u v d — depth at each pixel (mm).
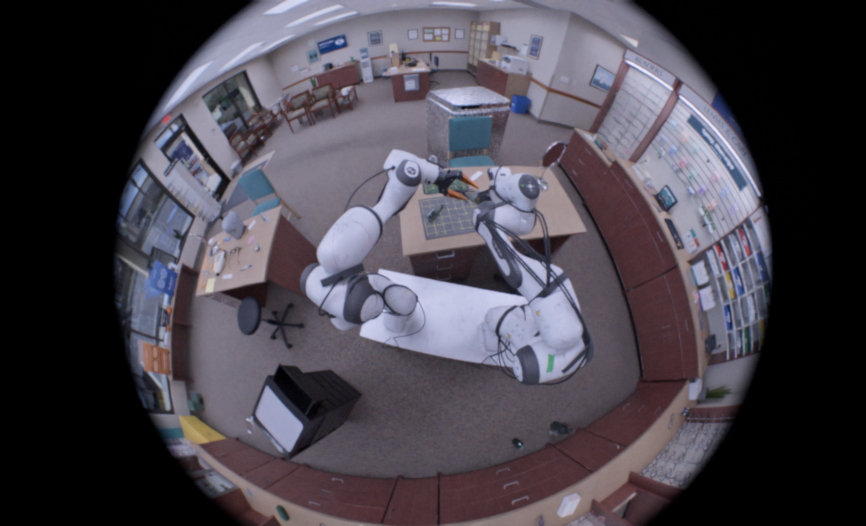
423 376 1462
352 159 2485
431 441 1230
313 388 764
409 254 1049
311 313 1627
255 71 1861
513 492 655
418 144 2597
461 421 1309
